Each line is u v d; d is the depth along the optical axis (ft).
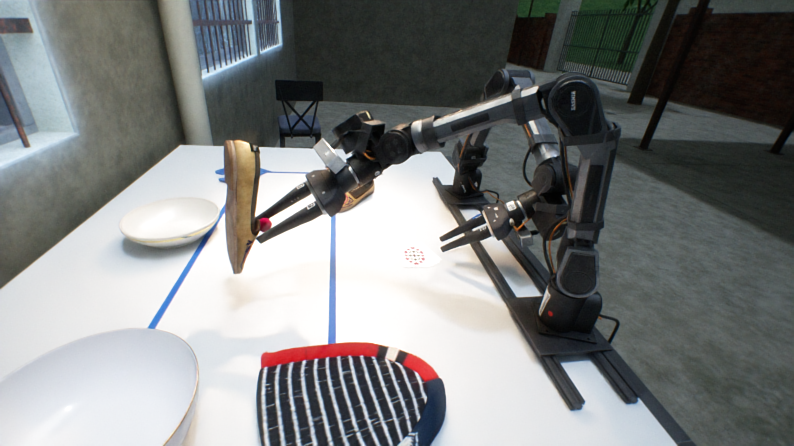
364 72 20.578
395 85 21.195
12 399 1.355
